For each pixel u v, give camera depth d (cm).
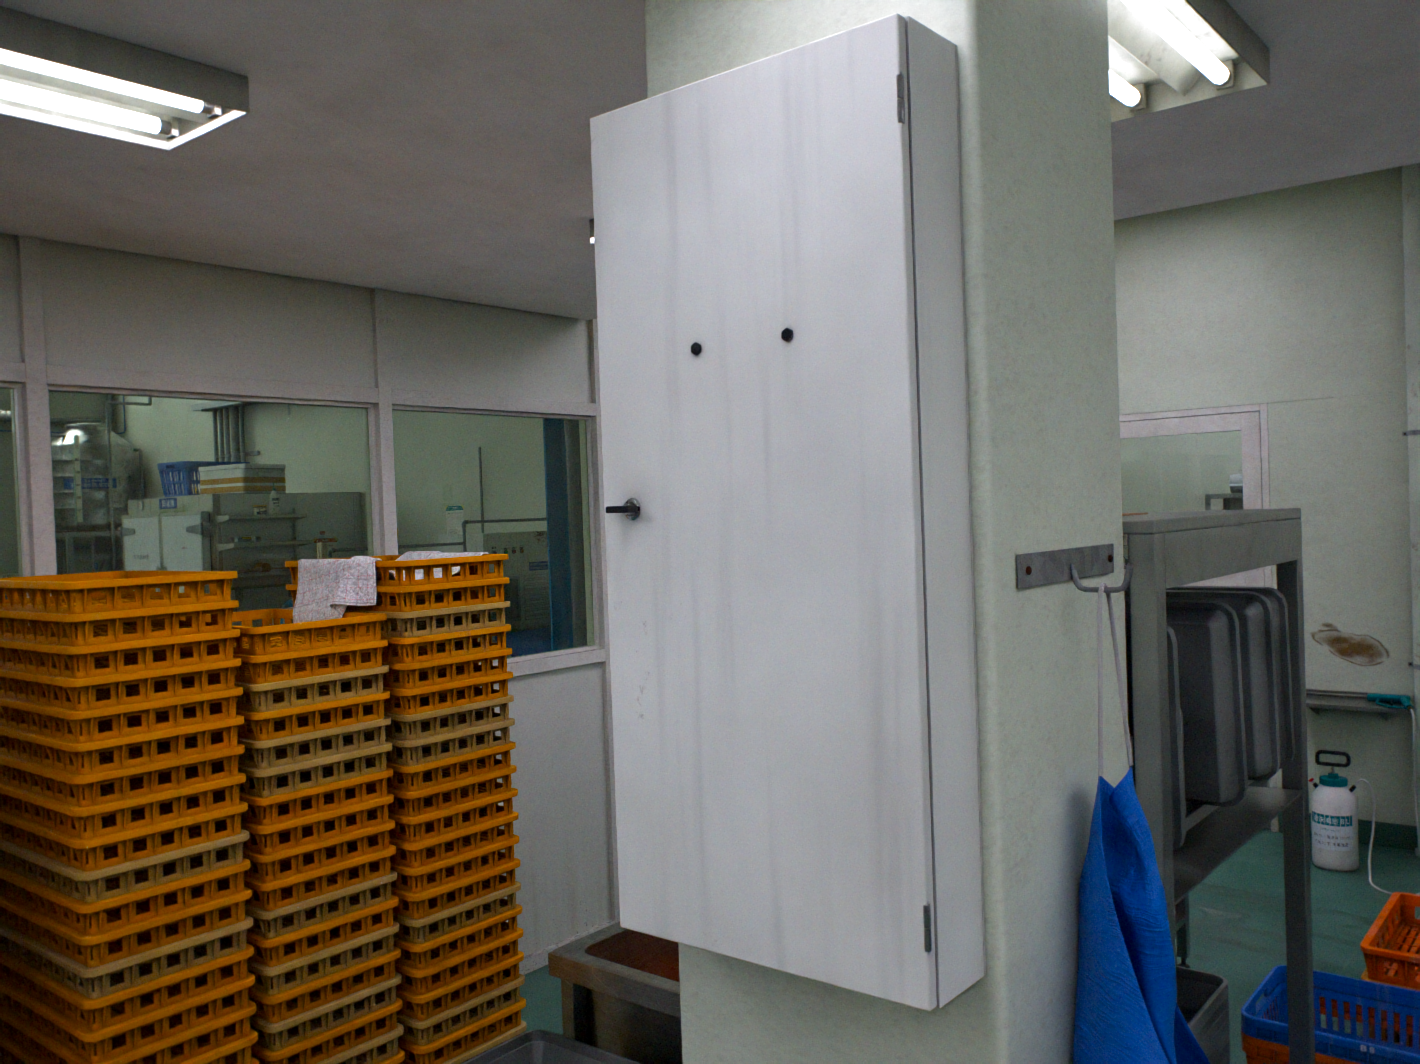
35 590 266.0
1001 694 132.6
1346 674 571.5
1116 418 162.1
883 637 124.9
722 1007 158.5
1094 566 153.1
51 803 260.2
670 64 158.0
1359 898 493.8
